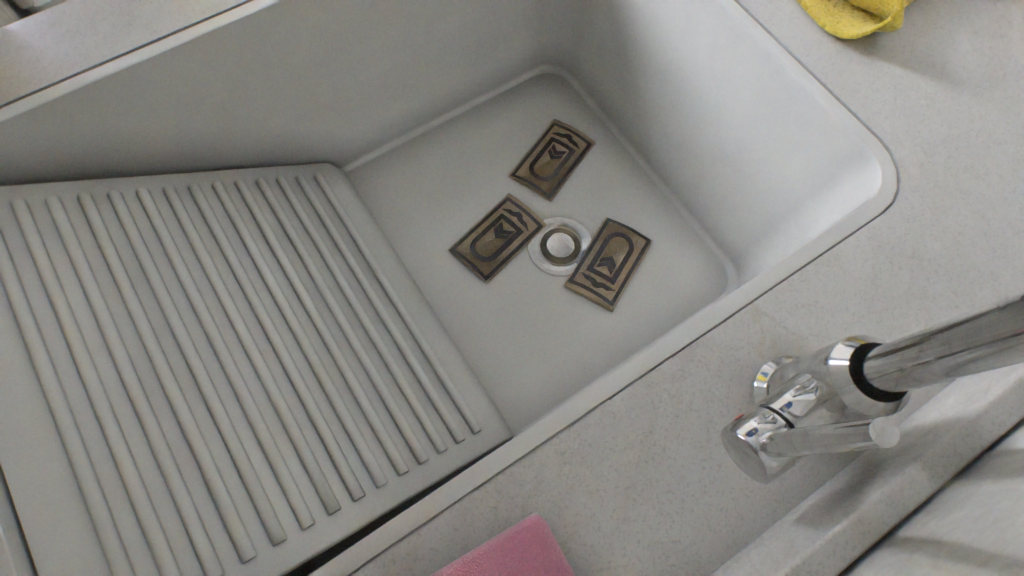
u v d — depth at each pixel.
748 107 0.488
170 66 0.442
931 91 0.428
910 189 0.398
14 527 0.320
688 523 0.318
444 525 0.315
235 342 0.448
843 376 0.268
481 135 0.675
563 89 0.701
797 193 0.490
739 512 0.320
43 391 0.363
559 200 0.646
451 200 0.643
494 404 0.563
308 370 0.465
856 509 0.267
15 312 0.380
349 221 0.579
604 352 0.584
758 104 0.477
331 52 0.516
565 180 0.652
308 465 0.416
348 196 0.607
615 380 0.347
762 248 0.562
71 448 0.350
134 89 0.440
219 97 0.488
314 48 0.502
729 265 0.620
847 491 0.294
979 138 0.414
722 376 0.348
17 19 1.051
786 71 0.437
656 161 0.644
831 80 0.430
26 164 0.440
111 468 0.359
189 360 0.418
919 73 0.434
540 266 0.615
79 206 0.450
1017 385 0.288
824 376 0.276
